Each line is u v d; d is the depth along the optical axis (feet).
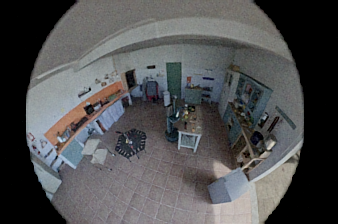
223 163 6.635
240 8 1.011
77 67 6.217
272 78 3.355
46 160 3.926
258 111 4.787
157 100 16.634
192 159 7.524
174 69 13.967
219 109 12.740
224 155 7.234
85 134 9.818
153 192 5.529
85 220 2.784
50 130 4.860
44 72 2.332
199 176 6.191
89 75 9.241
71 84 6.988
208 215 3.701
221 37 2.759
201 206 4.328
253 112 5.153
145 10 1.838
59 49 1.667
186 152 8.192
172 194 5.340
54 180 3.643
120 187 5.717
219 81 12.527
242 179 3.208
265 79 4.152
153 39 3.845
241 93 7.236
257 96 4.666
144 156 8.178
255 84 4.825
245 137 5.477
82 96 8.091
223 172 5.993
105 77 12.068
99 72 10.746
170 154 8.192
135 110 15.102
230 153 7.243
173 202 4.856
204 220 3.489
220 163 6.706
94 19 1.379
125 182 6.107
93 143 5.969
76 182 5.188
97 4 0.849
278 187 2.753
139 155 8.281
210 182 5.614
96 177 6.117
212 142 8.680
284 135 2.340
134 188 5.751
